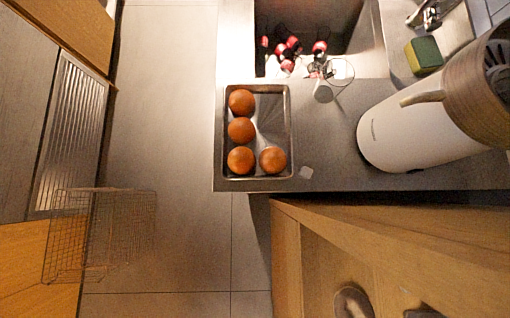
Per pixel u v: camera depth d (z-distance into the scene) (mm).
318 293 401
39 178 907
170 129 1403
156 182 1330
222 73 493
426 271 110
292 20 700
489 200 436
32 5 901
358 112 478
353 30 671
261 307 1196
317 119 473
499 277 77
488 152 426
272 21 703
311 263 412
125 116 1417
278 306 815
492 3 422
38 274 900
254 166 441
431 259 107
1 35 774
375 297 401
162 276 1222
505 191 408
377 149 391
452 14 500
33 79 886
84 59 1195
